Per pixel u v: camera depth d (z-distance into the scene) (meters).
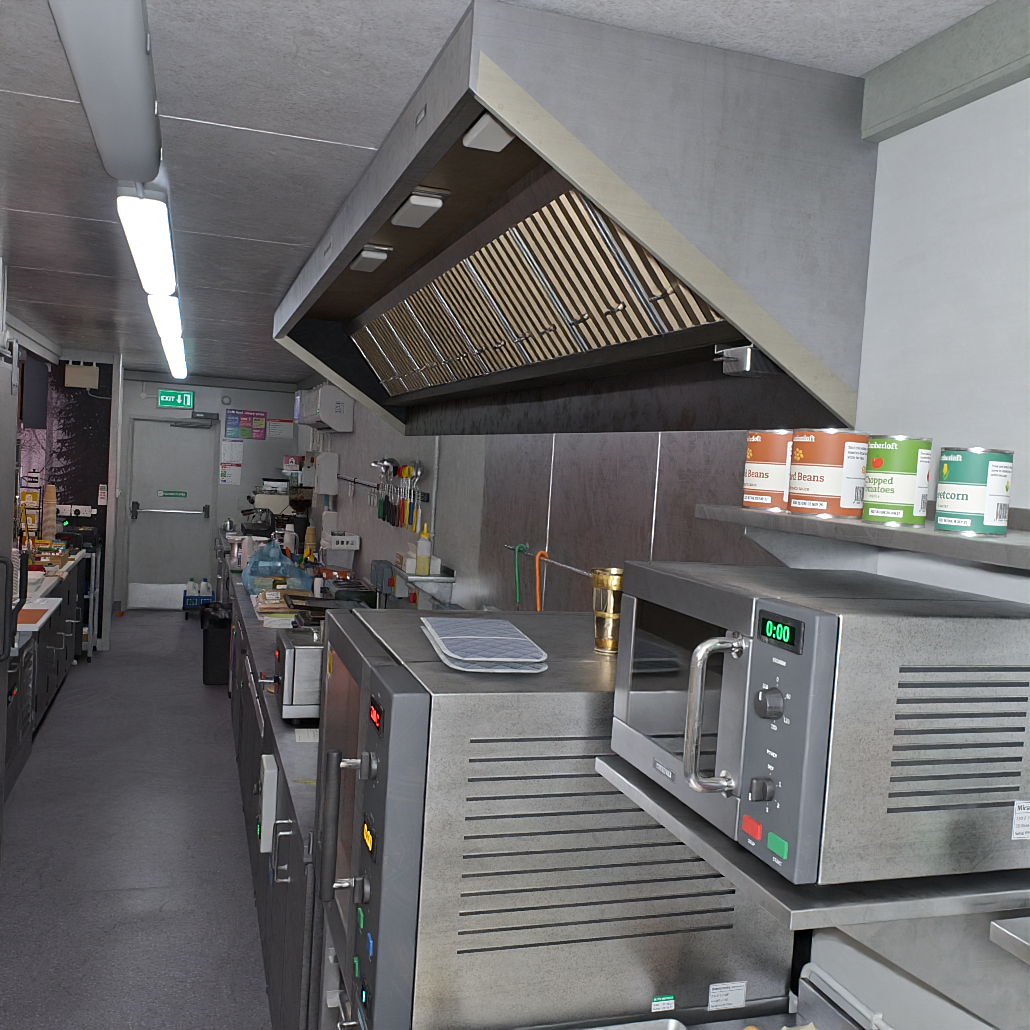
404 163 1.891
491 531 3.687
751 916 1.704
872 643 1.078
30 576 5.744
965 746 1.126
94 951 3.523
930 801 1.117
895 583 1.429
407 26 1.583
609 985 1.631
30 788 5.081
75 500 8.285
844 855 1.087
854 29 1.493
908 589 1.358
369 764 1.580
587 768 1.591
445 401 4.451
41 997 3.216
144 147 2.077
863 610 1.105
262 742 3.703
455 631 1.863
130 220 2.774
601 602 1.881
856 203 1.653
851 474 1.342
